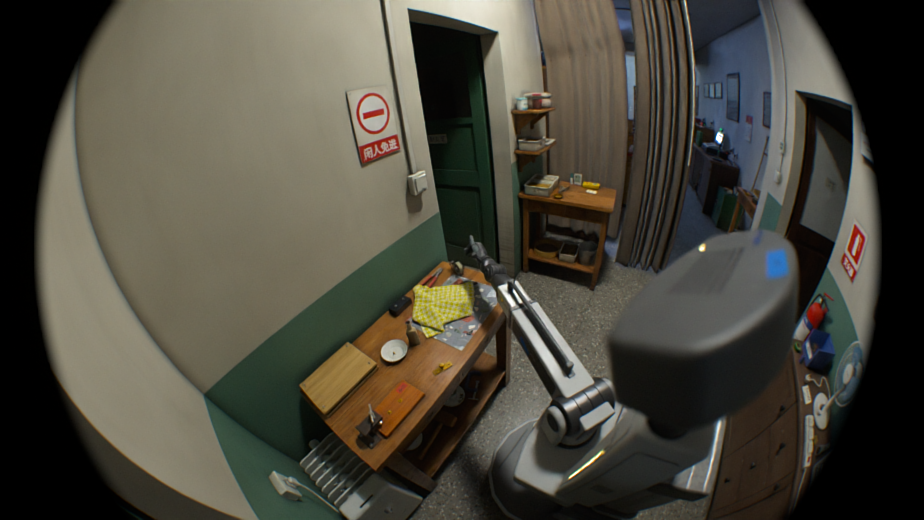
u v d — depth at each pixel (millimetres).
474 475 1119
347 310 981
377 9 717
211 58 352
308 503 498
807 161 586
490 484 899
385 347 958
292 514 357
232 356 589
